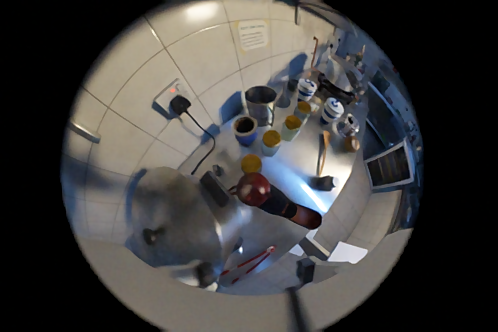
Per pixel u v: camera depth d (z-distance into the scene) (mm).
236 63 270
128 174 254
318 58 483
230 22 114
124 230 341
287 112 447
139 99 156
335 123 393
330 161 360
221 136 467
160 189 171
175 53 131
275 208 291
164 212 155
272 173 391
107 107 86
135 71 93
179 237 140
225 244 154
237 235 254
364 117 363
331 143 376
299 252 873
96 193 130
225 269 317
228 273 309
